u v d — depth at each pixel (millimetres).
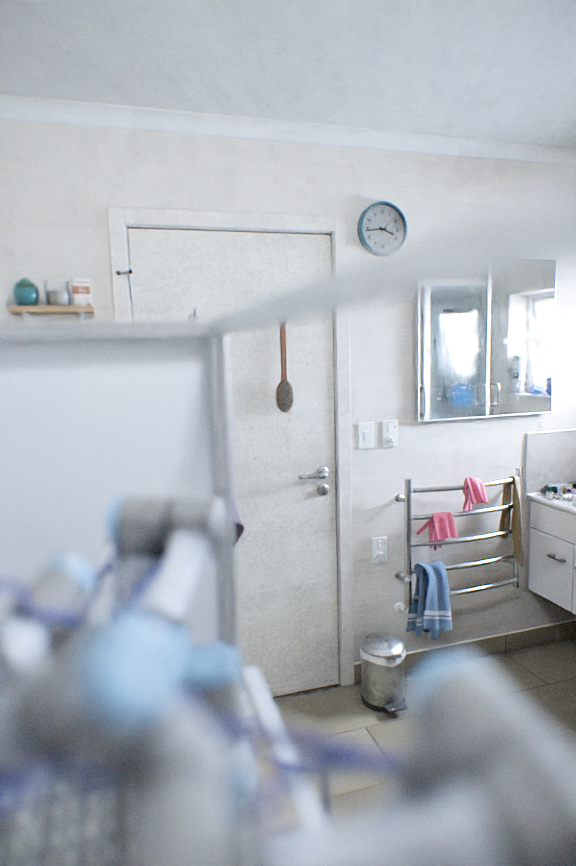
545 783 322
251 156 2249
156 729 365
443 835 307
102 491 1149
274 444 2420
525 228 272
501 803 316
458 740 382
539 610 2937
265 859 289
